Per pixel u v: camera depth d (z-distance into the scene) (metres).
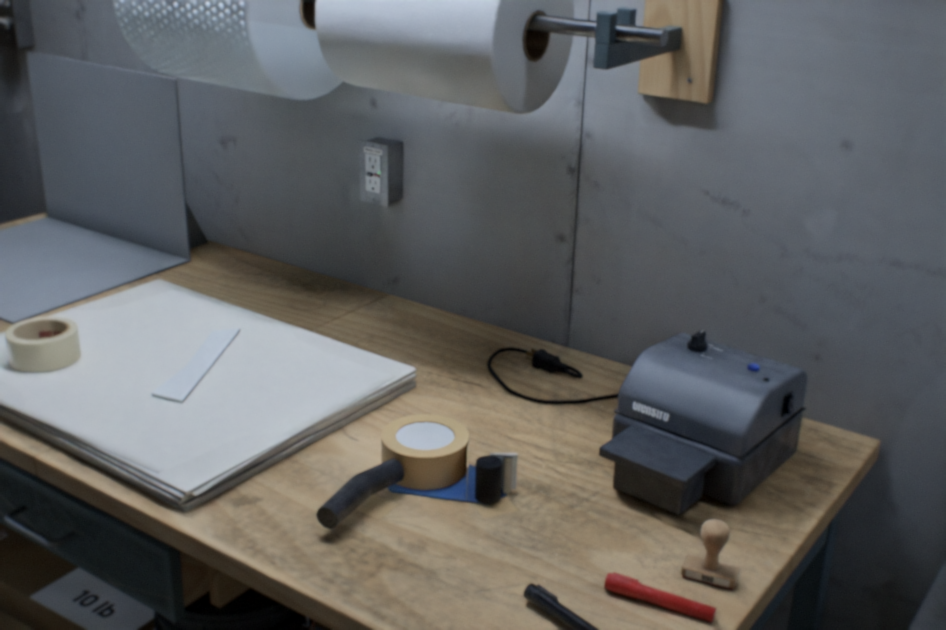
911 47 1.409
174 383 1.621
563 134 1.746
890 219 1.489
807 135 1.520
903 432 1.569
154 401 1.582
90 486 1.432
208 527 1.347
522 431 1.587
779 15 1.493
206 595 1.764
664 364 1.466
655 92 1.608
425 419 1.504
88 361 1.698
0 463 1.583
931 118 1.420
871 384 1.575
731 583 1.248
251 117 2.142
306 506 1.395
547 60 1.530
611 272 1.772
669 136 1.641
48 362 1.655
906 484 1.590
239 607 1.736
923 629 1.263
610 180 1.722
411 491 1.427
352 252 2.094
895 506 1.610
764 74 1.529
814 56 1.483
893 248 1.499
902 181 1.465
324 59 1.749
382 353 1.820
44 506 1.543
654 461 1.374
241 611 1.724
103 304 1.908
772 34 1.506
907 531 1.611
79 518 1.497
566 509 1.402
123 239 2.291
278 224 2.189
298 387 1.632
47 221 2.390
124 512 1.403
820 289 1.576
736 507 1.415
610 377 1.756
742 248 1.627
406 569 1.278
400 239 2.013
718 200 1.626
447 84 1.498
